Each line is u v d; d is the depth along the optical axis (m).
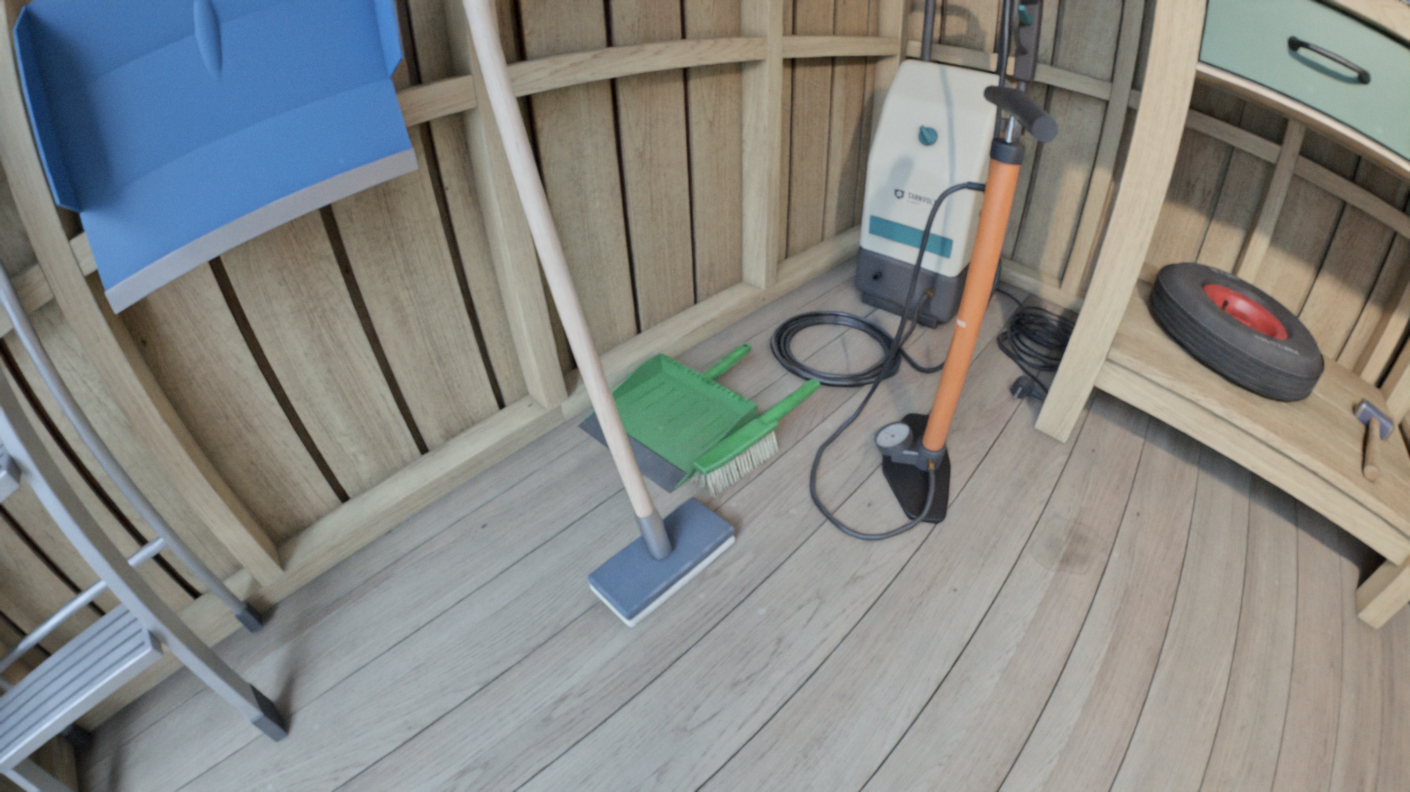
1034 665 0.589
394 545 0.767
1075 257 1.208
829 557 0.751
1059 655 0.594
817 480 0.866
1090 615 0.632
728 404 0.998
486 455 0.884
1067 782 0.460
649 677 0.618
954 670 0.601
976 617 0.656
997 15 1.074
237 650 0.586
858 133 1.376
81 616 0.425
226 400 0.565
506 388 0.941
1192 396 0.679
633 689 0.605
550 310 0.938
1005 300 1.318
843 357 1.125
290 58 0.388
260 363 0.606
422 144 0.637
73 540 0.286
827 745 0.542
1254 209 0.833
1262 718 0.437
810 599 0.699
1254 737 0.421
